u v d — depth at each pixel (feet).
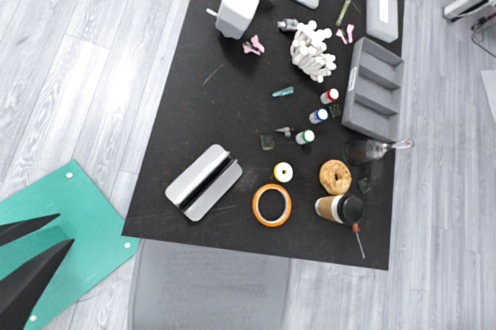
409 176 5.872
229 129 1.804
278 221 1.808
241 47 1.937
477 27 7.966
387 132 2.371
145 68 4.006
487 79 7.660
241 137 1.830
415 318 5.328
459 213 6.347
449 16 7.323
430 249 5.785
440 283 5.749
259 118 1.907
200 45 1.814
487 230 6.671
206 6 1.876
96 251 3.384
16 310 0.326
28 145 3.312
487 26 8.208
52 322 3.147
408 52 6.511
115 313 3.401
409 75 6.394
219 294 2.478
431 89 6.646
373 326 4.907
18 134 3.290
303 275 4.510
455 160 6.593
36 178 3.294
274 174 1.877
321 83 2.178
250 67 1.941
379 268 2.125
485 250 6.520
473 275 6.208
